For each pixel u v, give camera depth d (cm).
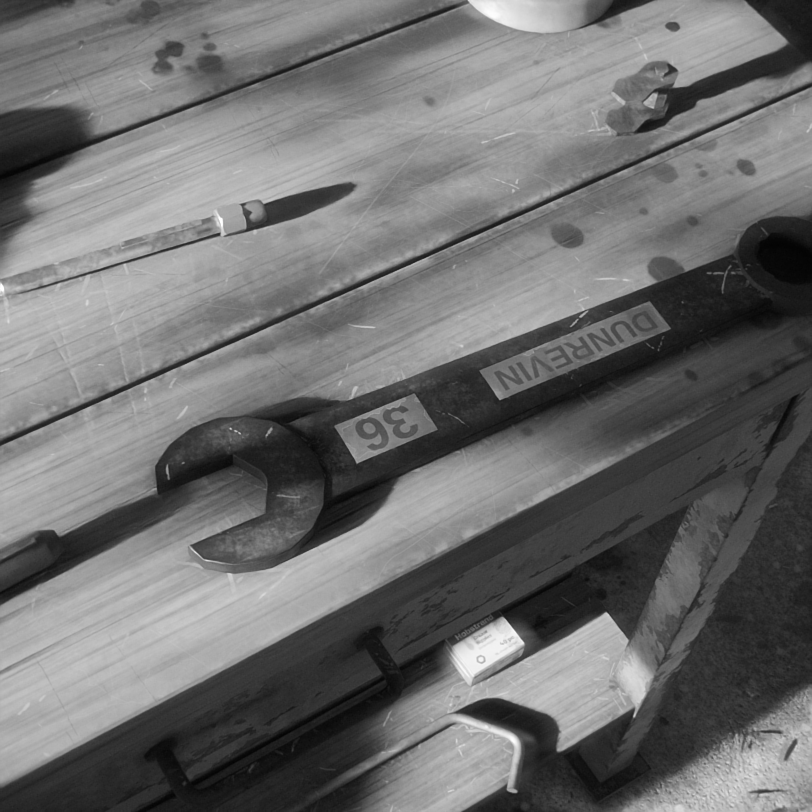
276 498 71.3
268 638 68.3
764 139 88.8
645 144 88.0
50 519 71.1
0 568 67.5
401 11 93.1
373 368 77.3
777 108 90.4
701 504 112.0
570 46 92.4
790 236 83.1
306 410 75.6
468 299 80.4
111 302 78.7
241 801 130.7
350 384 76.7
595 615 143.3
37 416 74.4
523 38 92.5
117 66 88.7
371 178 85.0
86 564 69.8
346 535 71.6
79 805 80.2
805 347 80.0
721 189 86.2
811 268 83.2
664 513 98.6
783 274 82.9
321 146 86.1
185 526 71.3
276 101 88.0
